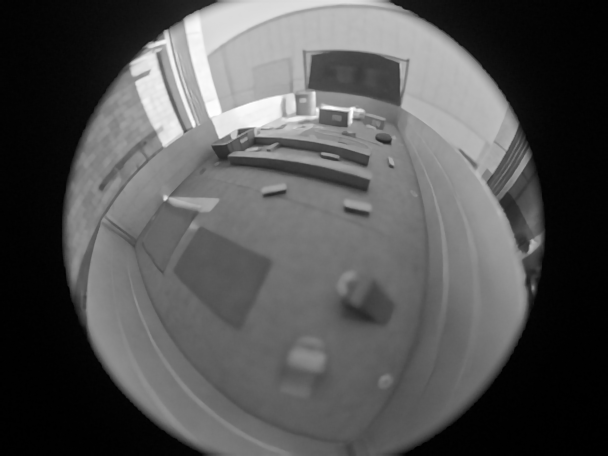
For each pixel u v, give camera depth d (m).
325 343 0.346
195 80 0.770
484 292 0.115
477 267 0.170
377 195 0.677
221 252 0.538
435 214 0.485
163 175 0.750
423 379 0.141
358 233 0.557
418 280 0.418
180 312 0.383
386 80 1.144
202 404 0.115
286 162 0.780
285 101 1.704
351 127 1.378
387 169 0.824
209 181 0.873
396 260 0.477
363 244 0.529
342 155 0.892
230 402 0.191
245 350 0.332
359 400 0.203
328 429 0.132
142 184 0.577
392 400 0.164
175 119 1.090
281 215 0.631
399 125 1.532
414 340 0.294
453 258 0.293
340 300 0.422
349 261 0.495
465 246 0.244
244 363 0.303
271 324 0.388
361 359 0.299
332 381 0.265
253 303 0.428
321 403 0.214
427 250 0.481
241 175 0.853
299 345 0.302
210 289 0.447
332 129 1.303
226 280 0.470
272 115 1.658
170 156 0.738
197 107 1.121
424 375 0.149
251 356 0.321
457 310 0.188
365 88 1.500
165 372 0.132
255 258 0.518
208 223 0.639
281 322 0.392
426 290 0.388
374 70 1.084
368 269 0.471
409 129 1.030
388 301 0.386
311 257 0.514
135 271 0.423
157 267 0.494
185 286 0.452
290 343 0.351
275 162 0.812
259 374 0.283
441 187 0.451
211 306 0.410
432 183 0.549
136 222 0.605
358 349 0.321
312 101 1.539
